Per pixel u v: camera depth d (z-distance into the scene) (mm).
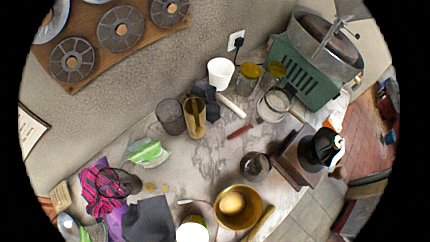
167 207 380
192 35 389
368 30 342
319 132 346
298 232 918
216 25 417
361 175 1125
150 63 365
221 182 429
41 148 224
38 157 221
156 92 471
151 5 214
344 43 360
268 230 355
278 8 548
